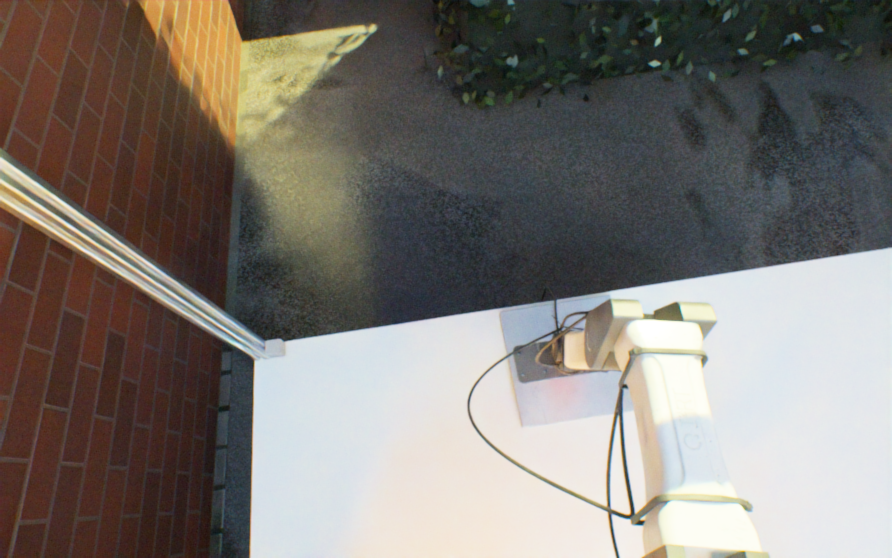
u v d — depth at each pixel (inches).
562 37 81.16
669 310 18.01
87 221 19.60
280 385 35.78
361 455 33.50
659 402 15.08
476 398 34.71
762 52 90.13
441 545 31.03
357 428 34.26
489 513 31.65
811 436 32.62
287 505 32.43
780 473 31.79
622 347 17.32
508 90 90.32
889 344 34.87
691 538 12.68
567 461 32.71
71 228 18.68
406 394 35.07
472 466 32.87
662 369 15.71
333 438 34.06
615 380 34.07
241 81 95.30
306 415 34.80
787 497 31.20
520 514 31.54
